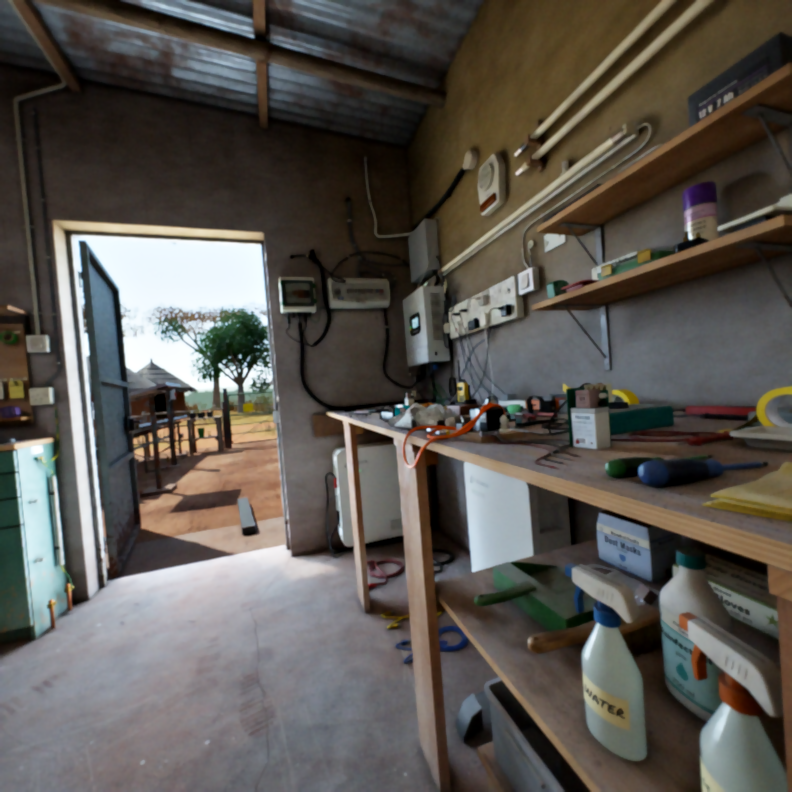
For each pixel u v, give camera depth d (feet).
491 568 3.307
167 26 5.158
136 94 6.754
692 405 3.098
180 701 4.118
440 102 6.616
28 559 5.442
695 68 2.875
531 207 4.643
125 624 5.674
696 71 2.871
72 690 4.409
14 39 5.695
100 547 6.881
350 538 7.321
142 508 12.155
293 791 3.087
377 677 4.241
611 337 3.775
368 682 4.178
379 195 8.253
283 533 8.939
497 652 2.282
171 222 6.922
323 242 7.841
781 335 2.521
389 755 3.327
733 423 2.307
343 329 7.969
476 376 6.353
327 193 7.874
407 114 7.478
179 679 4.452
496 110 5.251
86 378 6.870
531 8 4.457
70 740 3.734
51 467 6.171
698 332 3.007
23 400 6.143
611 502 1.169
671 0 2.872
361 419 4.961
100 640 5.326
